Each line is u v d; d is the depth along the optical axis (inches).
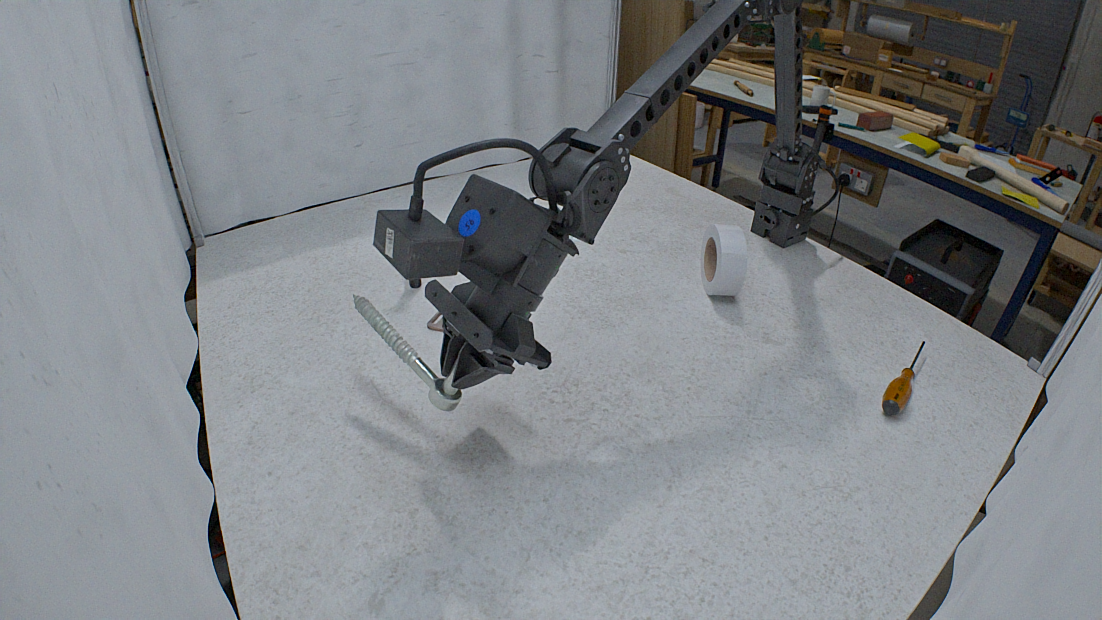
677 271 34.08
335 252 35.17
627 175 19.52
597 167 17.62
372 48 38.43
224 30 31.05
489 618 15.38
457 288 20.44
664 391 24.66
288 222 39.29
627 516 18.89
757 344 27.81
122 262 16.55
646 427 22.72
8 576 5.25
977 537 15.27
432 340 27.39
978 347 27.79
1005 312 59.22
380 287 31.54
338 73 37.64
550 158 18.25
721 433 22.43
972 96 148.70
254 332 27.34
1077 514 6.88
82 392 10.19
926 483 19.58
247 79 33.83
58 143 12.37
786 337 28.39
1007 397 23.93
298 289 31.14
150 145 27.49
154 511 11.94
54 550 6.62
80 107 15.04
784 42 27.17
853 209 137.18
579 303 30.66
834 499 19.25
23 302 8.22
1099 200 113.83
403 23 38.70
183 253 31.59
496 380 25.01
